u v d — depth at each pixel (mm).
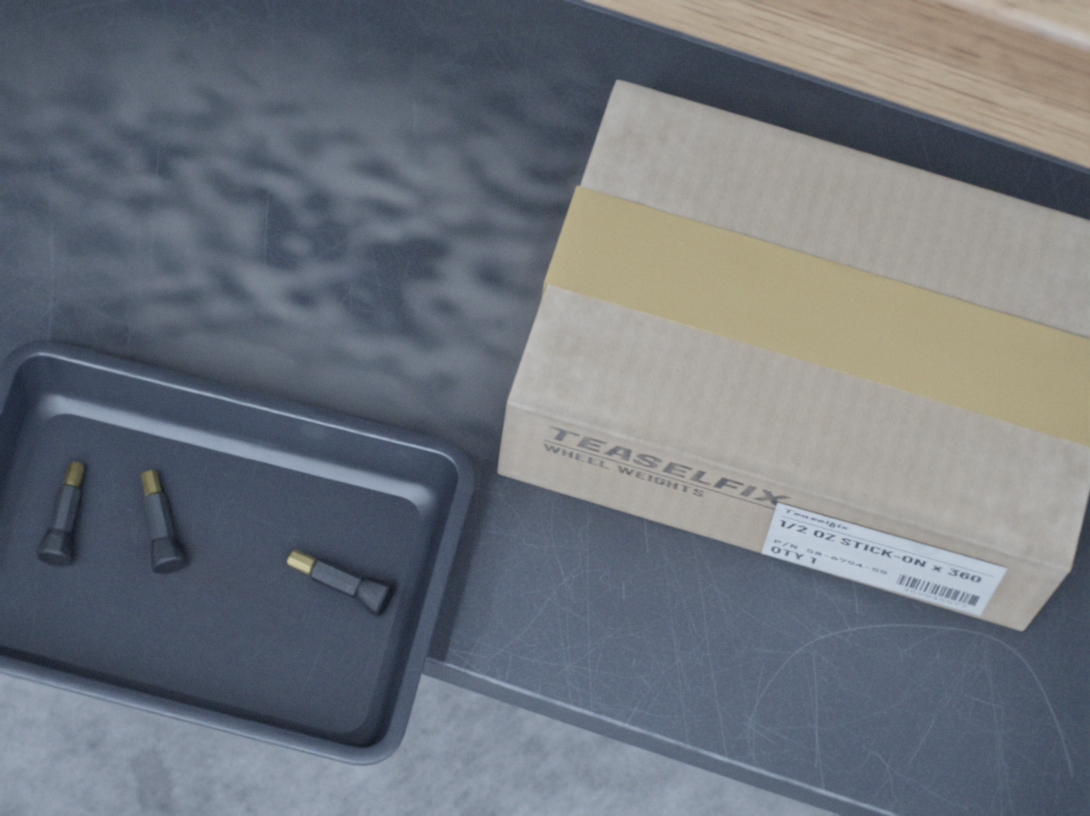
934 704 1155
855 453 1103
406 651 1123
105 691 1093
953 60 463
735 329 1119
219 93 1241
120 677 1128
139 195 1218
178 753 1305
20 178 1217
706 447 1099
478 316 1208
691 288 1125
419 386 1193
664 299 1122
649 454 1108
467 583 1160
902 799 1138
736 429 1103
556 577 1164
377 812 1302
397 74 1252
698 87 1261
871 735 1147
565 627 1156
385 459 1158
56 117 1230
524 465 1159
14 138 1225
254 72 1246
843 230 1141
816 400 1111
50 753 1300
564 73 1258
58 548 1133
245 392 1148
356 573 1145
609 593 1163
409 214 1224
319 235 1217
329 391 1189
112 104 1235
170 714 1092
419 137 1240
